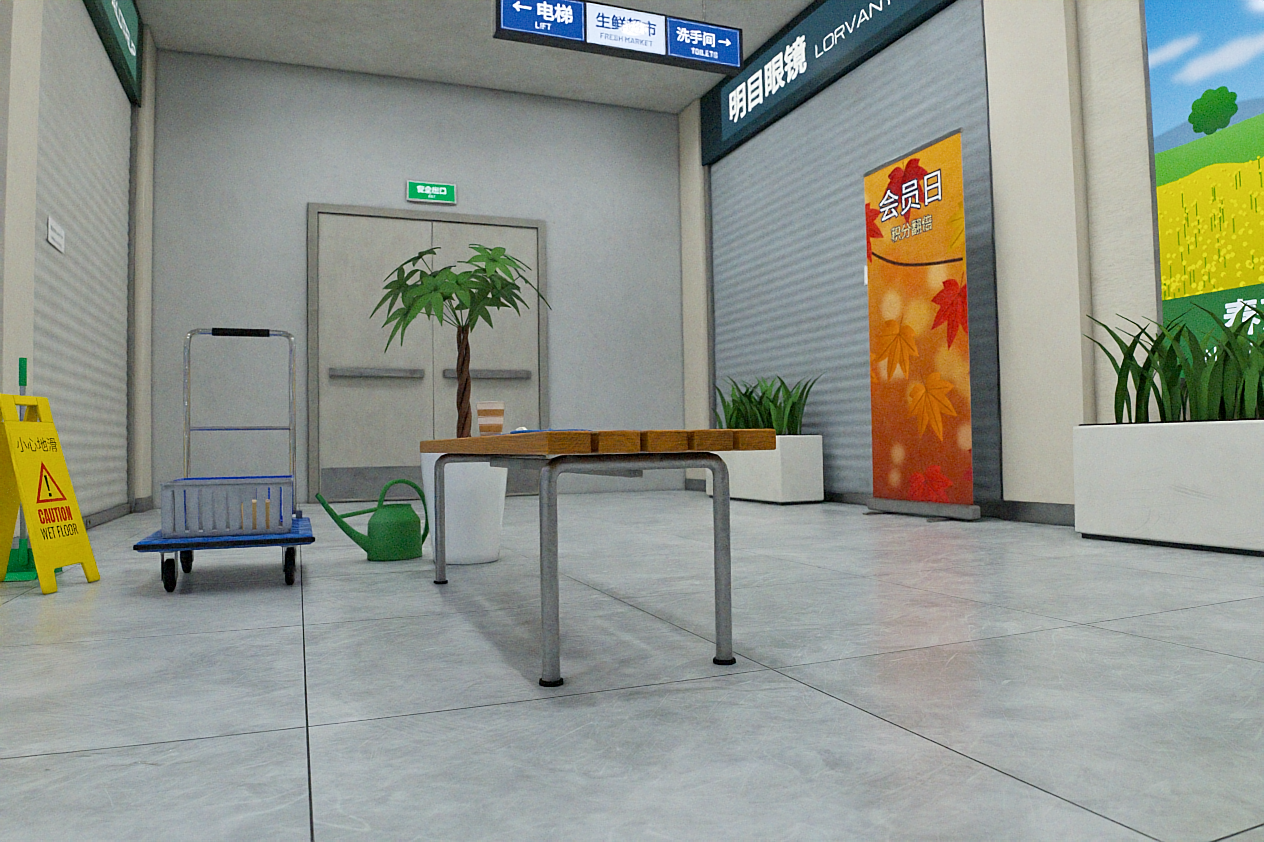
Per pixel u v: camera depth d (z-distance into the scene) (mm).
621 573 2761
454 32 6239
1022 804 941
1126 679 1415
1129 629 1784
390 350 6850
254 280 6524
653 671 1555
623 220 7674
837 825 906
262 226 6555
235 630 1949
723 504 1602
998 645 1685
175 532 2575
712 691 1421
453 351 7037
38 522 2489
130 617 2105
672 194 7862
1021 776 1021
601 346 7560
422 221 6974
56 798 986
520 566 2961
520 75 7012
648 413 7706
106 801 981
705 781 1037
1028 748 1114
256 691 1449
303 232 6667
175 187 6332
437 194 7029
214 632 1927
